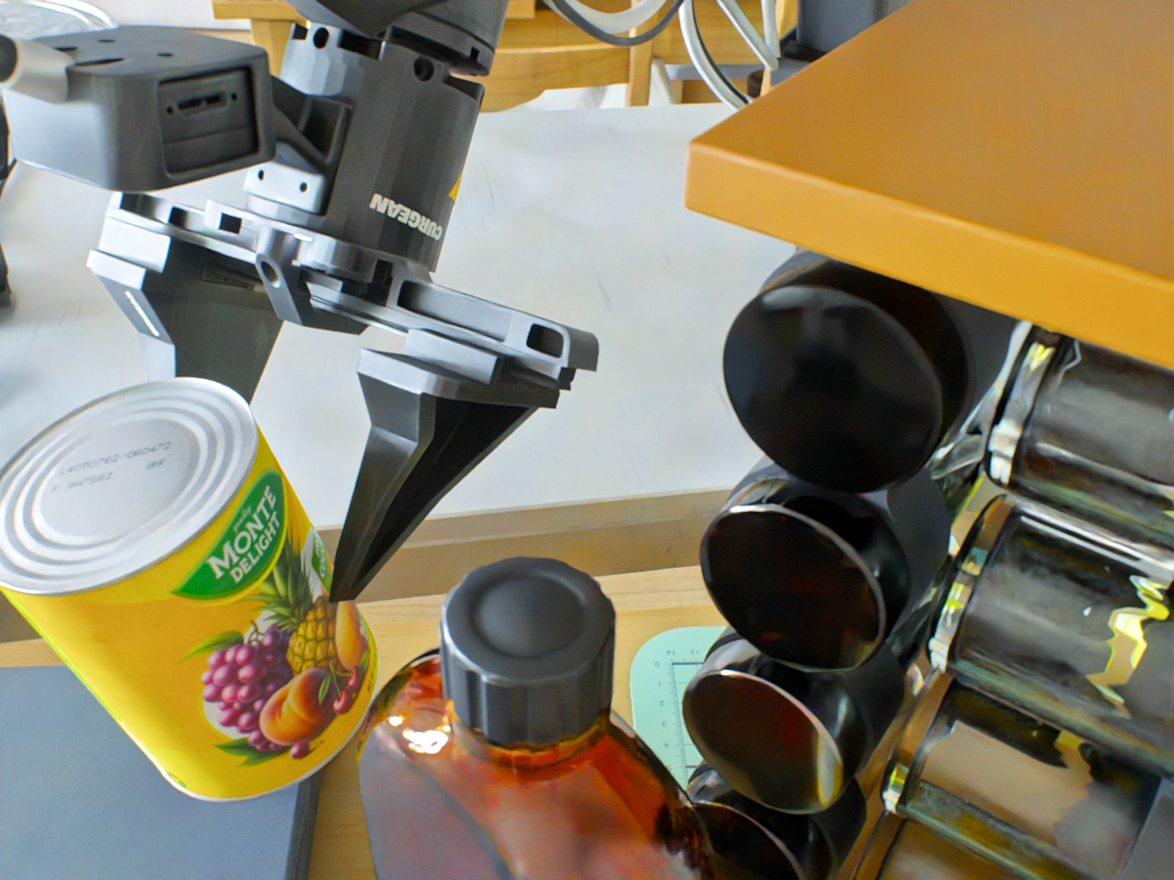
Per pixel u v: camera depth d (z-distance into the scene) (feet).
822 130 0.679
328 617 1.065
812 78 0.748
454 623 0.649
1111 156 0.661
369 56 1.010
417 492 1.094
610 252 2.326
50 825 1.217
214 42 0.872
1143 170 0.646
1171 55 0.802
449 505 1.696
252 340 1.213
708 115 2.913
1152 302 0.554
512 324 0.981
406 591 1.769
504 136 2.773
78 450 0.999
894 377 0.678
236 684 0.991
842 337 0.686
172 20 11.109
